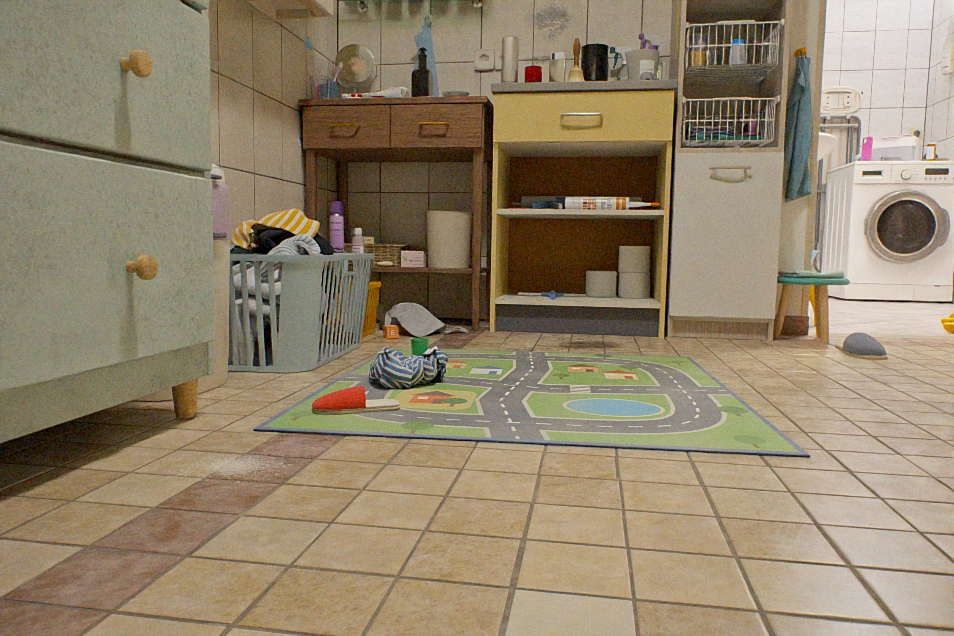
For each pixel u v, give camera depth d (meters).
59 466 0.919
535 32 2.682
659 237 2.440
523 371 1.646
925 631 0.549
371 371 1.465
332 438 1.072
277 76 2.296
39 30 0.782
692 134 2.438
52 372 0.816
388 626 0.543
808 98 2.380
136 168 0.954
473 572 0.636
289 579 0.617
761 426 1.165
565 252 2.730
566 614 0.565
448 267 2.521
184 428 1.114
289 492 0.833
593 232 2.705
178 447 1.010
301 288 1.566
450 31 2.735
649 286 2.583
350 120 2.425
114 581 0.608
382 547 0.685
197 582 0.609
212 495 0.819
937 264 4.192
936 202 4.120
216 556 0.660
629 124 2.282
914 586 0.623
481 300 2.810
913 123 4.673
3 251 0.743
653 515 0.779
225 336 1.441
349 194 2.862
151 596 0.583
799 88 2.391
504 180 2.581
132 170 0.946
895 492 0.868
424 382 1.460
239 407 1.259
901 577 0.640
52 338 0.815
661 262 2.342
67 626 0.536
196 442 1.035
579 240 2.717
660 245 2.395
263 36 2.192
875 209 4.180
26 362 0.778
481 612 0.566
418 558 0.663
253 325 1.607
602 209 2.419
